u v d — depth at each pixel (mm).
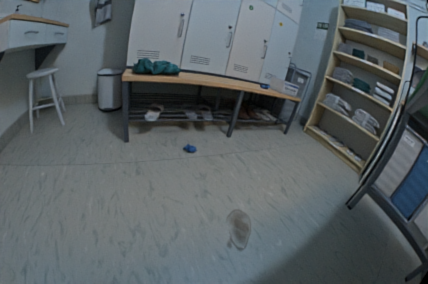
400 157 586
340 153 1352
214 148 1084
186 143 1071
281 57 1379
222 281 369
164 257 418
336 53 1237
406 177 511
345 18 1052
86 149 781
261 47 1242
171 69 845
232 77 1315
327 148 1517
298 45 1948
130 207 561
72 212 439
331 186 902
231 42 1127
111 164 741
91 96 1326
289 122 1522
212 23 988
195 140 1128
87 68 1168
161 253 429
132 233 466
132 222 505
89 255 330
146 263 382
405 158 532
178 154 948
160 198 642
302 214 665
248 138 1322
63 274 222
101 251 362
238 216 630
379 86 832
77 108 1207
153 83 1549
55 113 1039
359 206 713
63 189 506
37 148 632
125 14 1048
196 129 1280
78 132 899
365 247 407
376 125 933
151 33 883
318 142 1633
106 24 1025
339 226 577
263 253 475
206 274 388
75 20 850
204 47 1078
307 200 760
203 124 1390
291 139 1512
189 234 520
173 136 1118
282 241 524
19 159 495
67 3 700
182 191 705
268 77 1456
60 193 482
